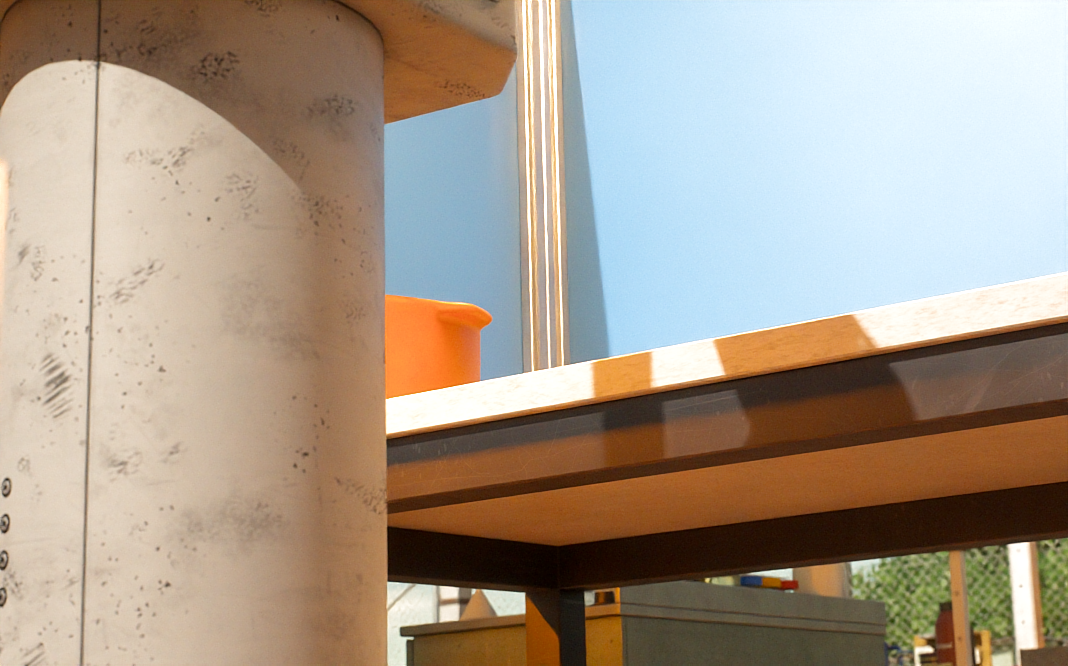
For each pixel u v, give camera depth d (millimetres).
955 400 1241
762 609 3696
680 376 1347
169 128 818
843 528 2017
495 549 2121
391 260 2144
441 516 1935
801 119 2199
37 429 800
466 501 1501
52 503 789
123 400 791
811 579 4064
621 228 2312
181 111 820
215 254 811
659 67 2321
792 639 3780
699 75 2287
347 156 865
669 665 3414
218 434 795
